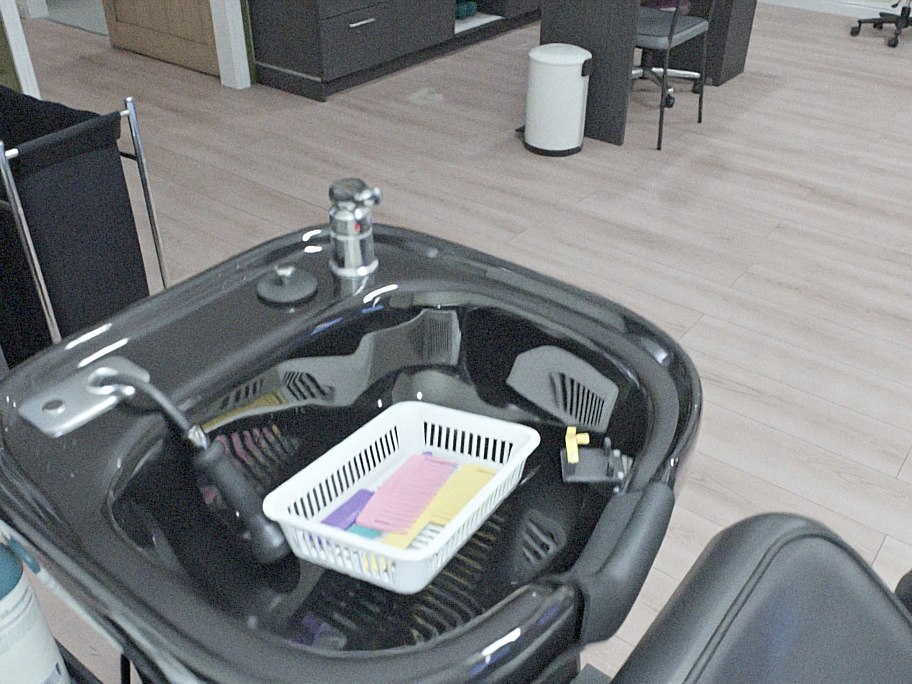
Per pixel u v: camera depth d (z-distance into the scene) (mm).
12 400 824
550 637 626
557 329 966
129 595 623
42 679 891
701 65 3797
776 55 4861
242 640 611
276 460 960
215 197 3250
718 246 2956
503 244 2955
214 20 4174
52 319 1756
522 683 625
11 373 841
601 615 674
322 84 4091
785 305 2641
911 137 3825
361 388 1040
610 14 3460
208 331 944
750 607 748
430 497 921
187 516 863
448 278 1042
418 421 1029
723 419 2184
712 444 2105
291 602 856
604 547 745
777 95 4283
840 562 813
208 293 998
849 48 4994
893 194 3321
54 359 871
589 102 3699
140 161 1824
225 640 611
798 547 801
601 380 934
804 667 760
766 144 3739
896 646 800
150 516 808
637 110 4083
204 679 575
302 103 4129
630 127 3895
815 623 780
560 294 991
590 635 677
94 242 1810
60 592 683
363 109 4065
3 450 771
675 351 884
